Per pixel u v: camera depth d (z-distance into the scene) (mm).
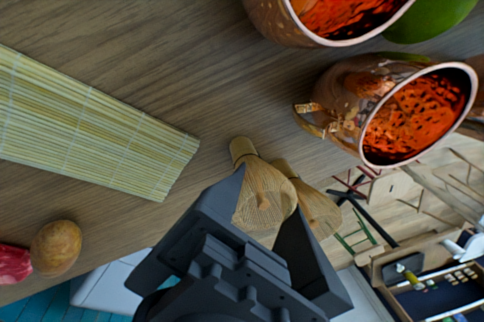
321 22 161
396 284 2823
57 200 245
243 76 199
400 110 194
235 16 169
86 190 244
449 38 213
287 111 230
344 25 140
